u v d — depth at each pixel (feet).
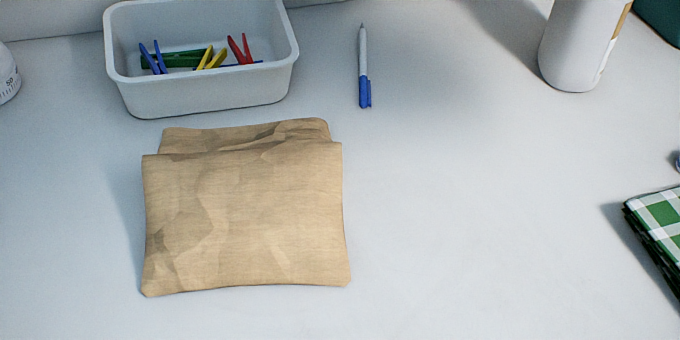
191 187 1.870
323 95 2.398
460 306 1.859
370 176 2.157
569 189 2.155
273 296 1.856
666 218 1.980
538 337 1.808
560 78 2.421
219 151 2.004
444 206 2.088
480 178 2.170
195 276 1.816
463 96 2.425
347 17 2.706
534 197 2.127
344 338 1.782
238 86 2.240
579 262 1.973
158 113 2.253
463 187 2.142
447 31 2.671
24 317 1.787
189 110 2.275
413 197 2.107
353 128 2.296
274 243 1.822
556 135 2.313
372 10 2.743
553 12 2.408
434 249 1.981
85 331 1.767
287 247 1.825
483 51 2.598
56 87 2.367
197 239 1.813
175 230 1.829
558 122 2.355
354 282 1.895
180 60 2.422
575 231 2.046
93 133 2.230
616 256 1.992
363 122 2.317
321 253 1.846
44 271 1.880
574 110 2.399
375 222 2.037
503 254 1.979
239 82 2.227
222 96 2.259
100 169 2.130
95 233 1.970
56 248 1.931
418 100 2.401
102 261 1.908
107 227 1.985
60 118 2.269
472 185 2.149
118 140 2.214
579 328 1.832
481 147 2.261
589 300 1.890
